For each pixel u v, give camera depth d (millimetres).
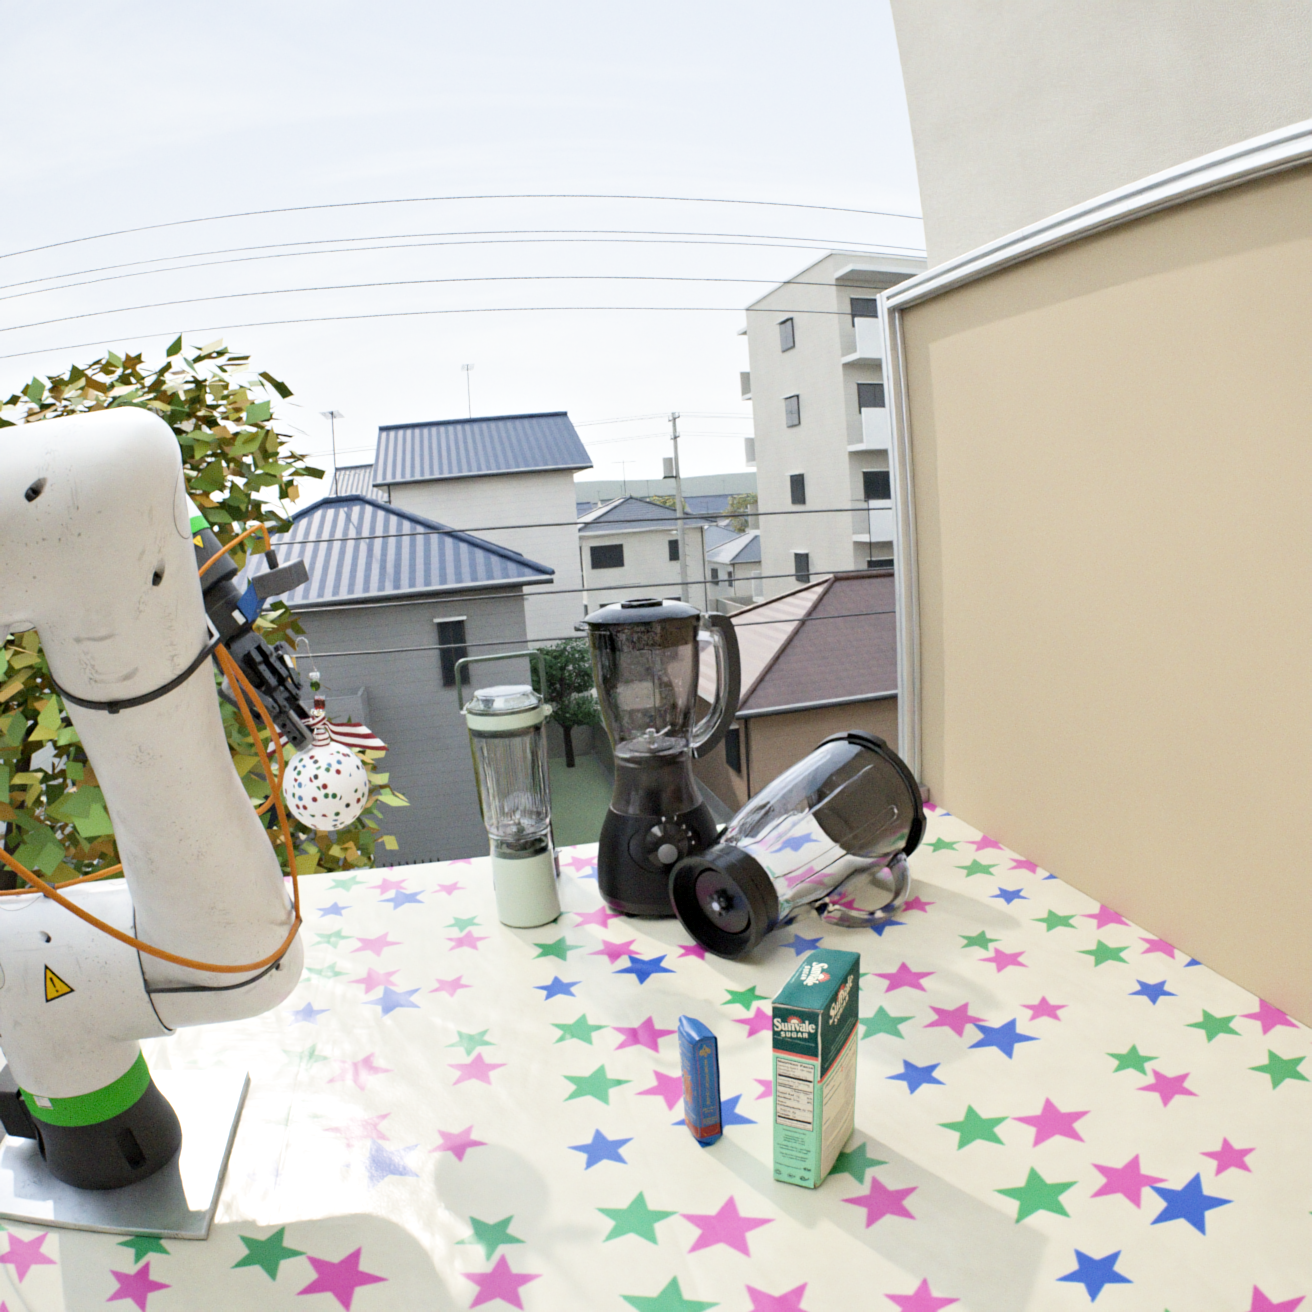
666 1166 648
